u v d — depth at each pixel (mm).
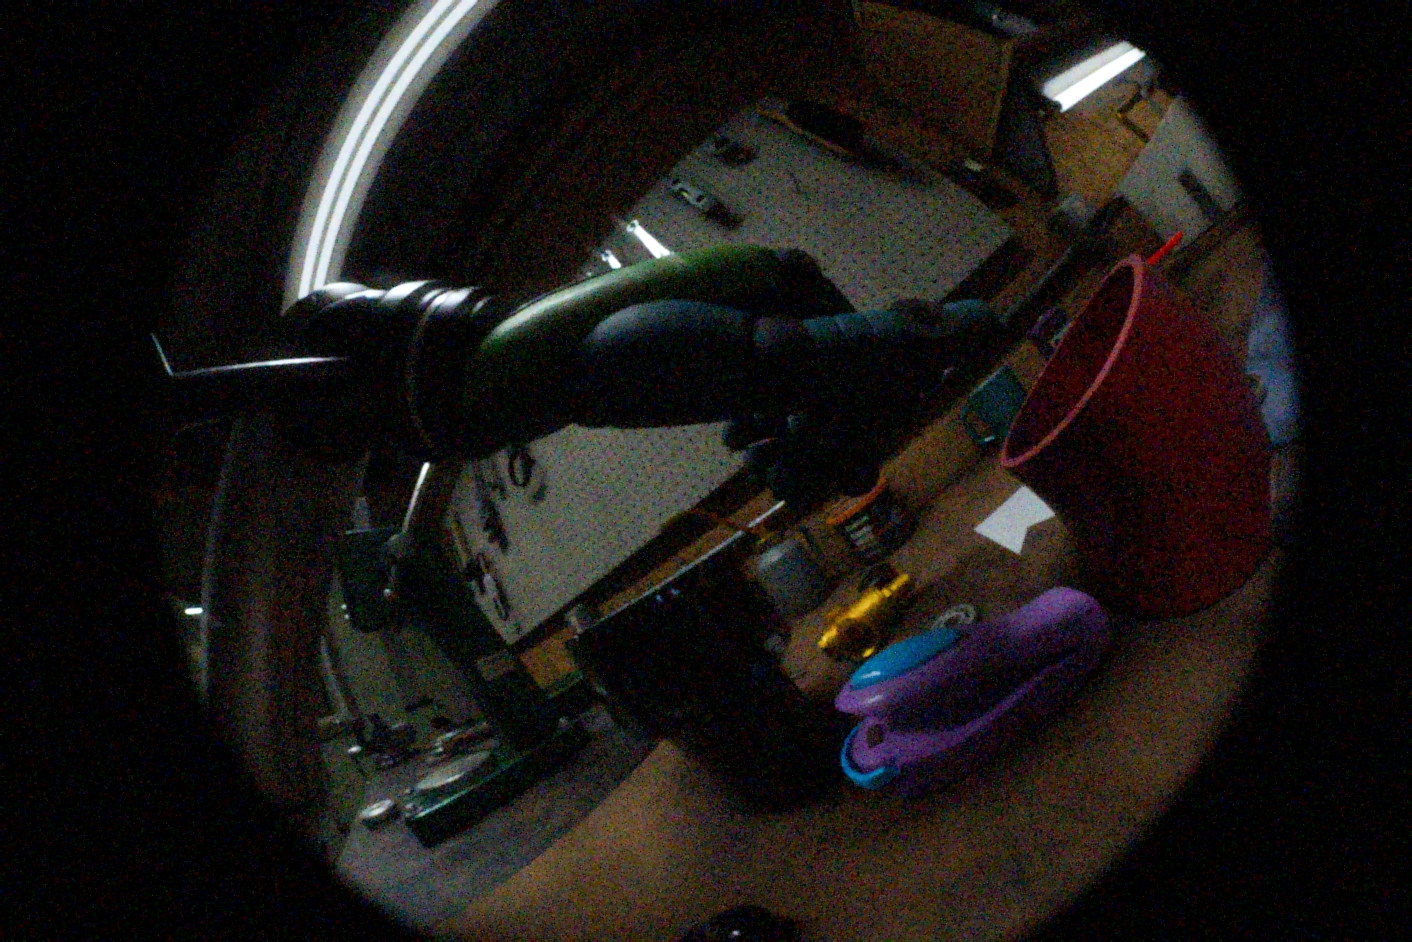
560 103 1314
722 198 613
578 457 778
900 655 89
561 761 247
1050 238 343
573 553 788
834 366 61
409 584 272
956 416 436
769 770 103
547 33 865
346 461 80
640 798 144
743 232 590
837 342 60
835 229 509
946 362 61
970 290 432
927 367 61
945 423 444
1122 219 241
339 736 463
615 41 1035
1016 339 399
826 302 73
